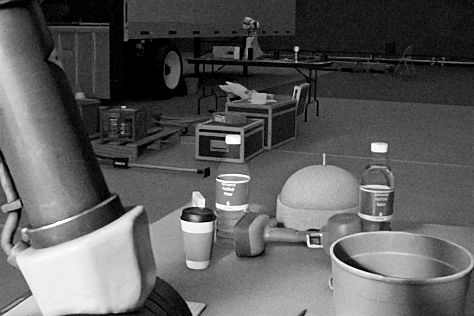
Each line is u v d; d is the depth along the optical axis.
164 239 1.421
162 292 0.346
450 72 19.711
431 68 21.516
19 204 0.313
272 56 9.125
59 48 9.553
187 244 1.238
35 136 0.298
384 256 0.935
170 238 1.429
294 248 1.380
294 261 1.303
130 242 0.306
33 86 0.298
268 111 6.504
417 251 0.924
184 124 7.403
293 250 1.368
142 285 0.311
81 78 9.525
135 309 0.310
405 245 0.930
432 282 0.760
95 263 0.295
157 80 10.477
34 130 0.298
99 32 9.311
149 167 5.532
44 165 0.300
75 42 9.427
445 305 0.779
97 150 6.051
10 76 0.295
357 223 1.249
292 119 7.099
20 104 0.296
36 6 0.307
